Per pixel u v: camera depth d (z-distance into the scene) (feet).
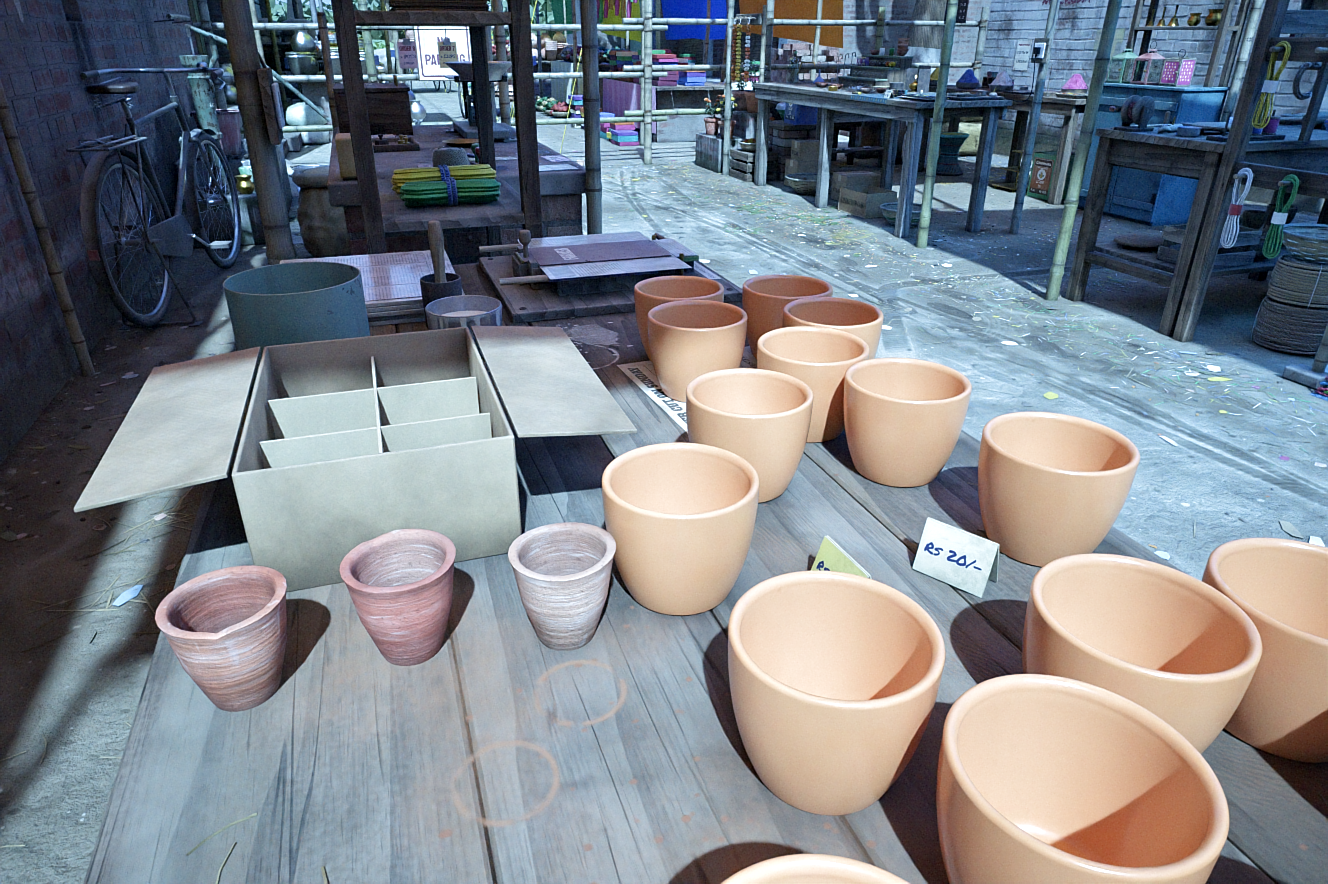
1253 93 10.422
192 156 13.905
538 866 1.486
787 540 2.445
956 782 1.257
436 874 1.471
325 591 2.217
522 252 4.893
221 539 2.443
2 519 7.448
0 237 9.134
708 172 26.255
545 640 1.993
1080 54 26.361
